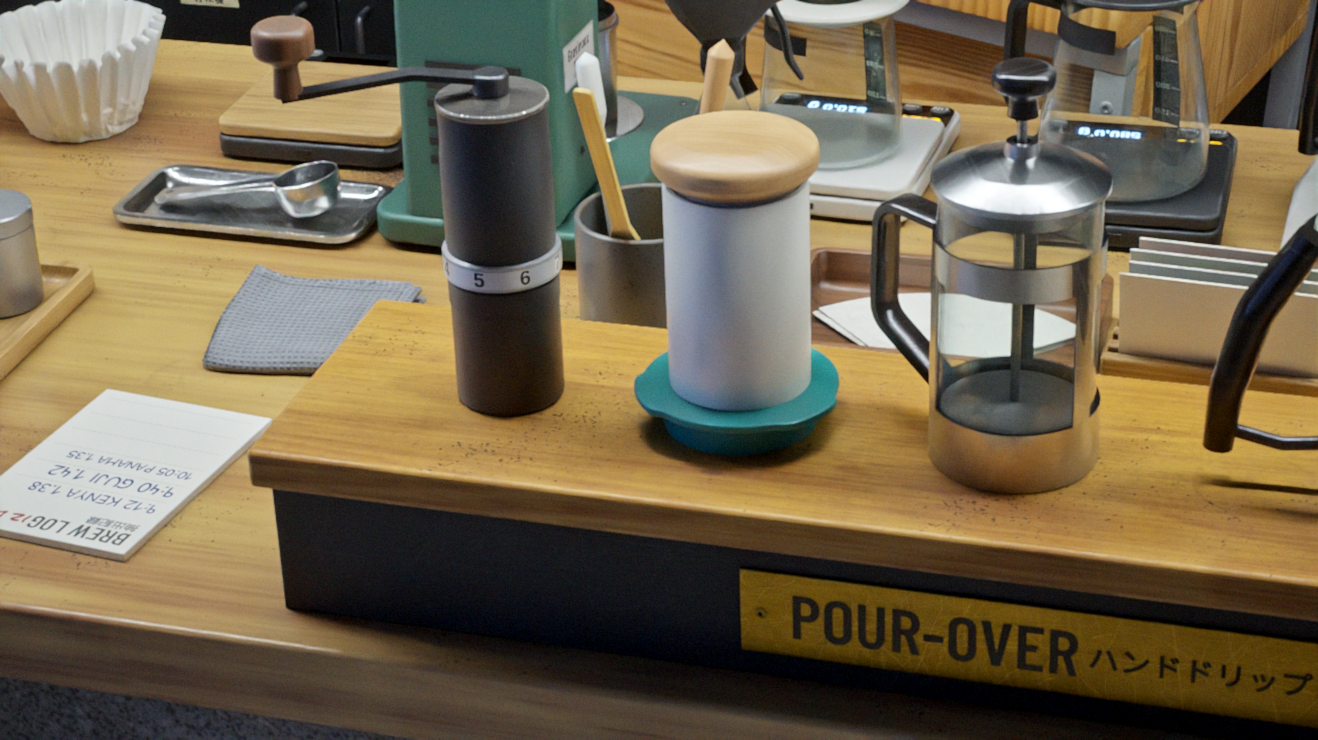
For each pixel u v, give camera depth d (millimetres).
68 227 1731
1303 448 1210
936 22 1886
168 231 1720
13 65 1811
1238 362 1193
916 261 1582
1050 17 1827
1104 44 1608
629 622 1270
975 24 1871
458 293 1281
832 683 1253
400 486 1265
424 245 1689
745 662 1262
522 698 1270
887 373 1329
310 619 1318
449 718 1289
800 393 1267
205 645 1312
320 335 1562
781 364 1250
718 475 1247
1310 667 1174
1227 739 1206
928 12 1885
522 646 1291
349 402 1321
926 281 1586
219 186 1737
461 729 1290
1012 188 1166
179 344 1581
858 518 1209
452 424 1298
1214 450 1217
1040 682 1217
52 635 1337
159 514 1401
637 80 1919
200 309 1620
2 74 1824
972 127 1824
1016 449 1212
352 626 1311
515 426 1294
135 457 1454
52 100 1826
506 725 1281
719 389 1251
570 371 1342
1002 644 1214
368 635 1303
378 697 1295
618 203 1463
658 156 1218
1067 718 1224
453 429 1294
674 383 1271
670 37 2030
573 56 1625
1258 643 1176
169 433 1476
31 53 1900
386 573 1298
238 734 1372
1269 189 1721
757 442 1259
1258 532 1188
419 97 1636
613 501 1234
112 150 1839
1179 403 1292
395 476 1263
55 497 1420
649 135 1769
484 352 1288
